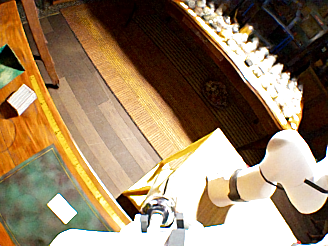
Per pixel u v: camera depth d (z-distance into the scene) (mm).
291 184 341
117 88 1538
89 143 1241
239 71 1157
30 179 309
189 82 1970
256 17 3446
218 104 1968
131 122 1469
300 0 2788
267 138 1295
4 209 248
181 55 2124
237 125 2032
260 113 1267
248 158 1892
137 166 1336
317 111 2295
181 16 1311
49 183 328
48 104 397
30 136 346
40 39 778
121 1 2150
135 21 2053
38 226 275
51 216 299
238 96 2301
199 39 1319
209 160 673
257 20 3471
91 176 381
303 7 2842
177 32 2335
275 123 1123
